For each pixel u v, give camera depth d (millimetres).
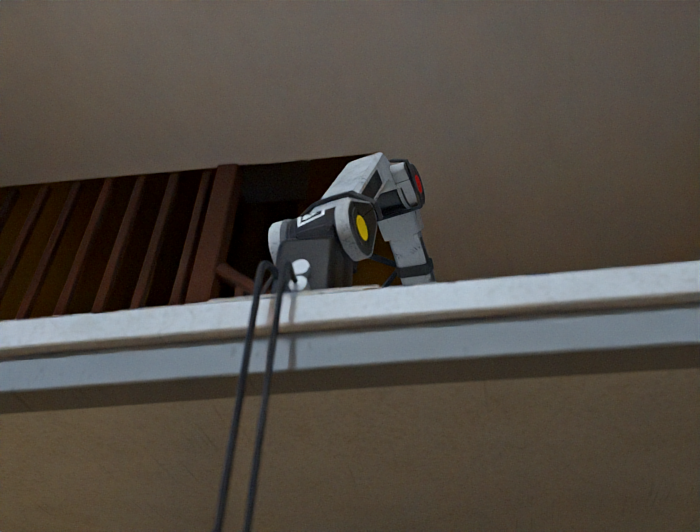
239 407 458
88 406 571
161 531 905
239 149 2441
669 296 500
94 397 559
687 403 618
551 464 723
